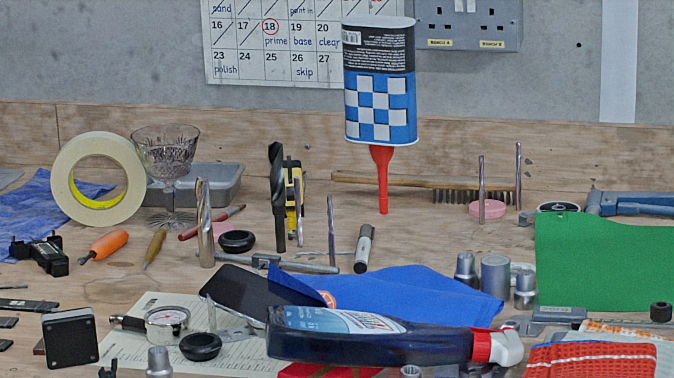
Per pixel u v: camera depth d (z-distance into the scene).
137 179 2.336
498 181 2.362
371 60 2.268
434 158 2.448
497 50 2.342
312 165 2.500
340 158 2.485
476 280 2.093
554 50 2.370
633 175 2.381
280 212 2.217
